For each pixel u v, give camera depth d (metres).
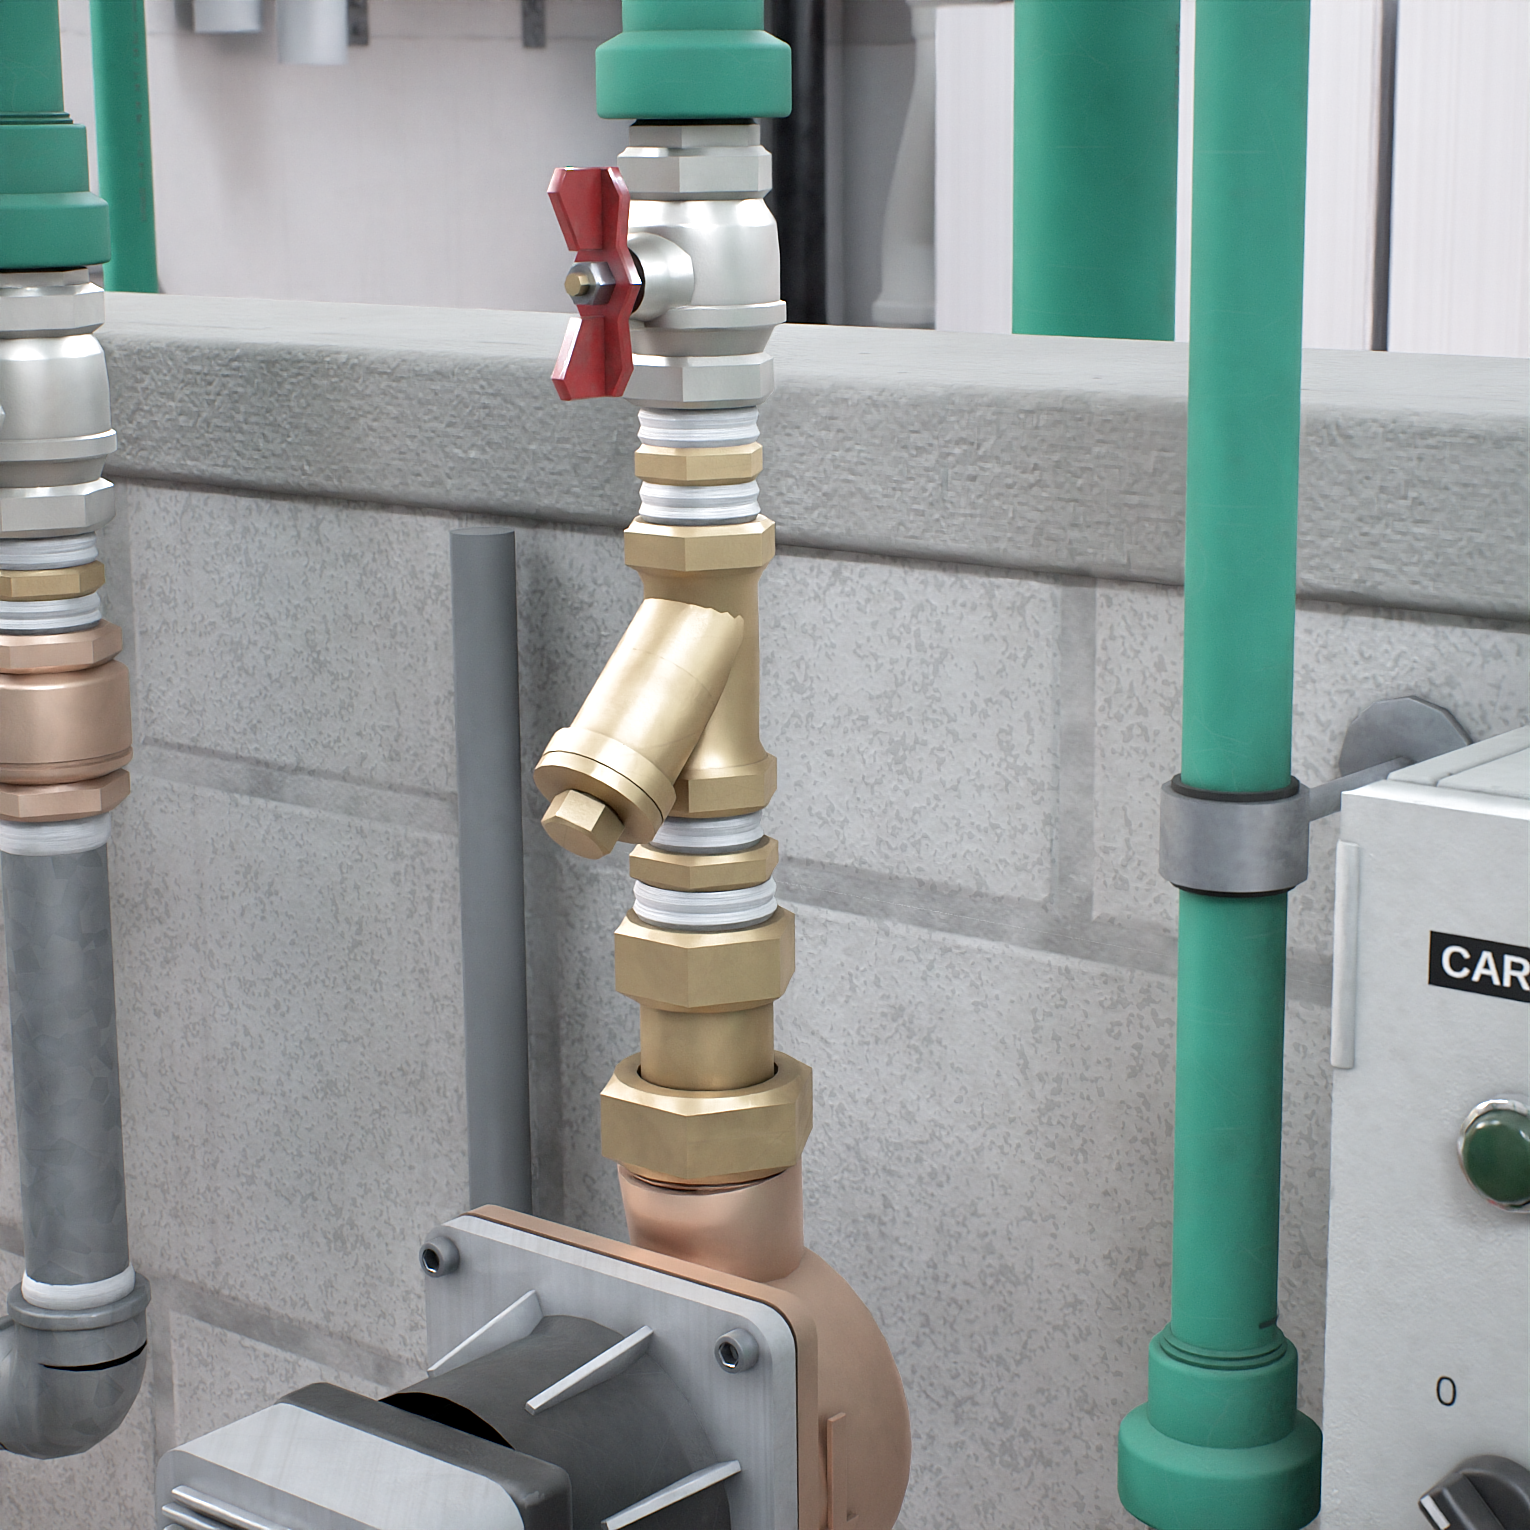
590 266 0.753
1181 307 3.312
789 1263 0.831
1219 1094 0.713
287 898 1.060
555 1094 0.992
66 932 0.988
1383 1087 0.670
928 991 0.888
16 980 0.994
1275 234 0.674
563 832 0.776
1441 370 0.863
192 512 1.058
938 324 3.518
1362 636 0.780
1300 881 0.705
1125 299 1.175
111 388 1.065
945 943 0.881
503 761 0.953
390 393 0.979
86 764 0.972
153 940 1.110
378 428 0.985
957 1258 0.897
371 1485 0.728
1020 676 0.849
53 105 0.944
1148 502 0.806
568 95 4.168
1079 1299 0.871
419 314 1.138
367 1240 1.062
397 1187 1.048
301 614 1.031
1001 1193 0.883
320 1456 0.744
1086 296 1.173
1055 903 0.854
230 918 1.081
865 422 0.861
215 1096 1.102
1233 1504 0.721
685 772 0.797
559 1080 0.990
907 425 0.852
